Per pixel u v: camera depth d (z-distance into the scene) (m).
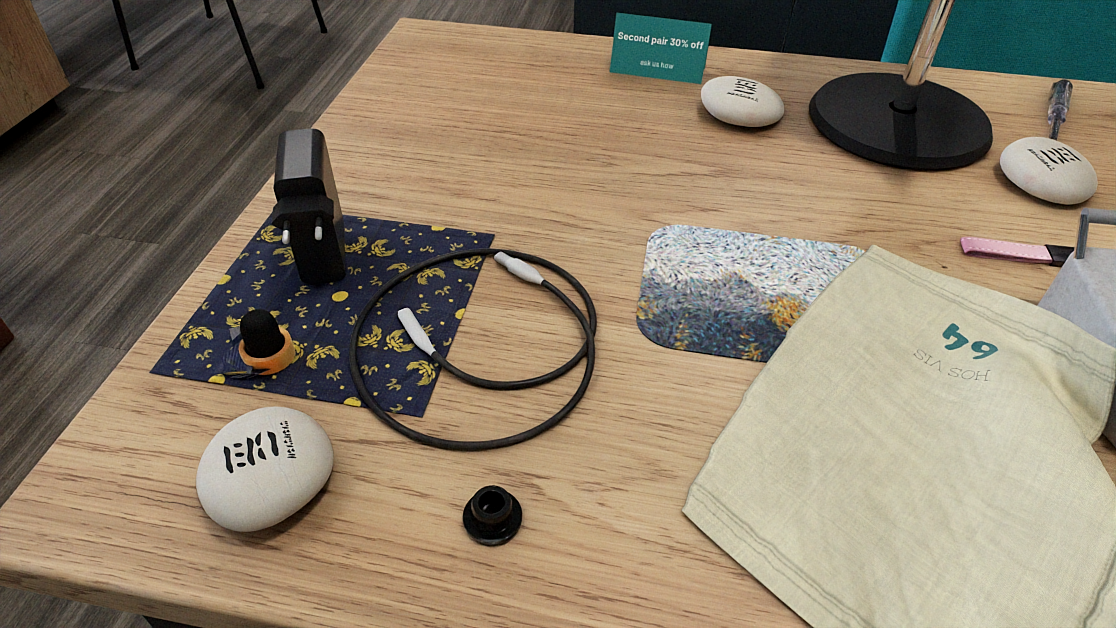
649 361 0.458
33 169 1.935
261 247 0.531
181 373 0.445
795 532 0.372
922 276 0.514
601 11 2.227
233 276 0.508
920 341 0.468
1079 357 0.428
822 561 0.361
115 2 2.192
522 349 0.464
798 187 0.594
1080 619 0.330
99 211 1.809
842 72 0.738
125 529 0.373
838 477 0.396
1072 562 0.348
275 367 0.443
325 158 0.479
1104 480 0.372
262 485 0.362
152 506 0.382
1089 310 0.427
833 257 0.530
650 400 0.436
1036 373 0.429
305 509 0.382
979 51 1.096
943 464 0.402
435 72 0.728
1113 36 1.058
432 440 0.408
